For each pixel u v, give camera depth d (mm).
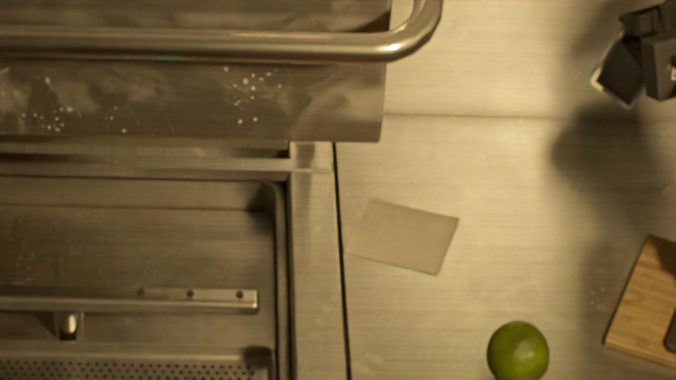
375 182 2160
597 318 1977
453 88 2264
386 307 1971
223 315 2119
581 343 1941
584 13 2206
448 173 2184
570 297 2004
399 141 2234
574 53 2240
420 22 1358
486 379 1885
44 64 1419
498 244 2075
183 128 1461
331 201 2131
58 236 2221
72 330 2049
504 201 2145
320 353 1909
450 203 2135
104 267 2178
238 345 2060
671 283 2016
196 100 1445
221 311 2042
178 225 2255
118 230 2239
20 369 2029
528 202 2146
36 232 2225
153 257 2199
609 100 2285
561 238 2092
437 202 2135
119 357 2057
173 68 1426
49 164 2153
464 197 2146
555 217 2125
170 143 2196
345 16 1405
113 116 1451
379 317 1957
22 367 2032
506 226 2104
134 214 2268
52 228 2234
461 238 2080
